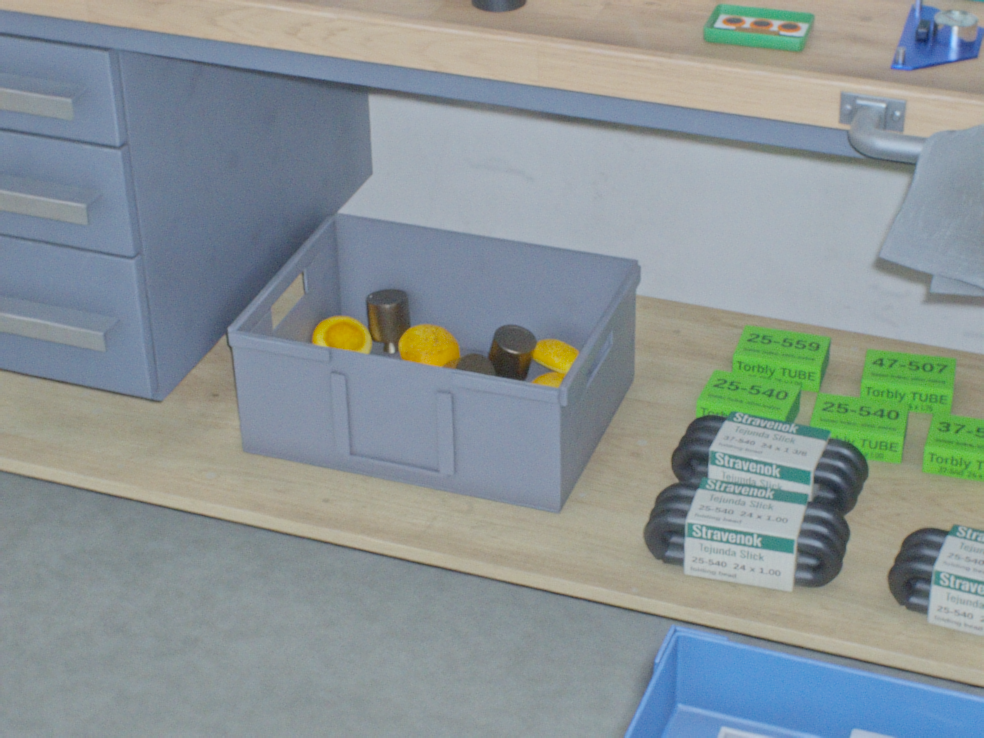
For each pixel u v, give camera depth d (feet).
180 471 8.132
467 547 7.690
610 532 7.753
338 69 6.597
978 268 5.678
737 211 9.065
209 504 7.953
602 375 8.110
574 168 9.248
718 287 9.295
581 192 9.298
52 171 7.240
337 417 7.954
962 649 7.157
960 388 8.538
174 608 8.608
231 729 7.982
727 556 7.428
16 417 8.473
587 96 6.328
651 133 9.020
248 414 8.124
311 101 8.470
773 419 7.930
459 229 9.634
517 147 9.298
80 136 7.118
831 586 7.460
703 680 4.067
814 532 7.351
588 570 7.562
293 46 6.408
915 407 8.383
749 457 7.728
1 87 7.000
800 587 7.458
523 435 7.717
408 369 7.742
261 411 8.093
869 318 9.102
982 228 5.613
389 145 9.536
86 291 7.468
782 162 8.867
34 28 6.941
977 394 8.498
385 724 7.992
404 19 6.252
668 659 3.982
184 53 6.776
